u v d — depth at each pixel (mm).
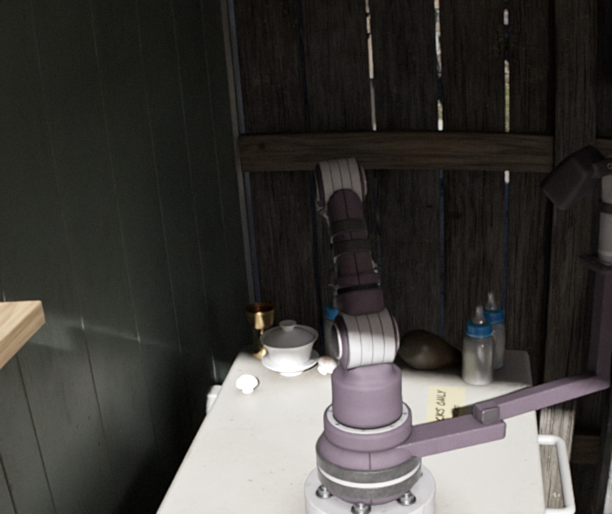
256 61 1833
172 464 1609
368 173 1946
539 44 1703
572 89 1700
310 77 1836
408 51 1766
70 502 1185
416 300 2108
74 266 1147
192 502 1245
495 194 1923
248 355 1624
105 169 1222
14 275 990
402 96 1828
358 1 1717
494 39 1717
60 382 1135
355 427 1082
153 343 1476
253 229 2107
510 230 1965
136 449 1425
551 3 1644
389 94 1831
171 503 1246
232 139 1882
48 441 1110
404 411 1103
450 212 1967
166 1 1394
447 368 1530
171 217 1523
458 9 1692
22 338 659
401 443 1087
